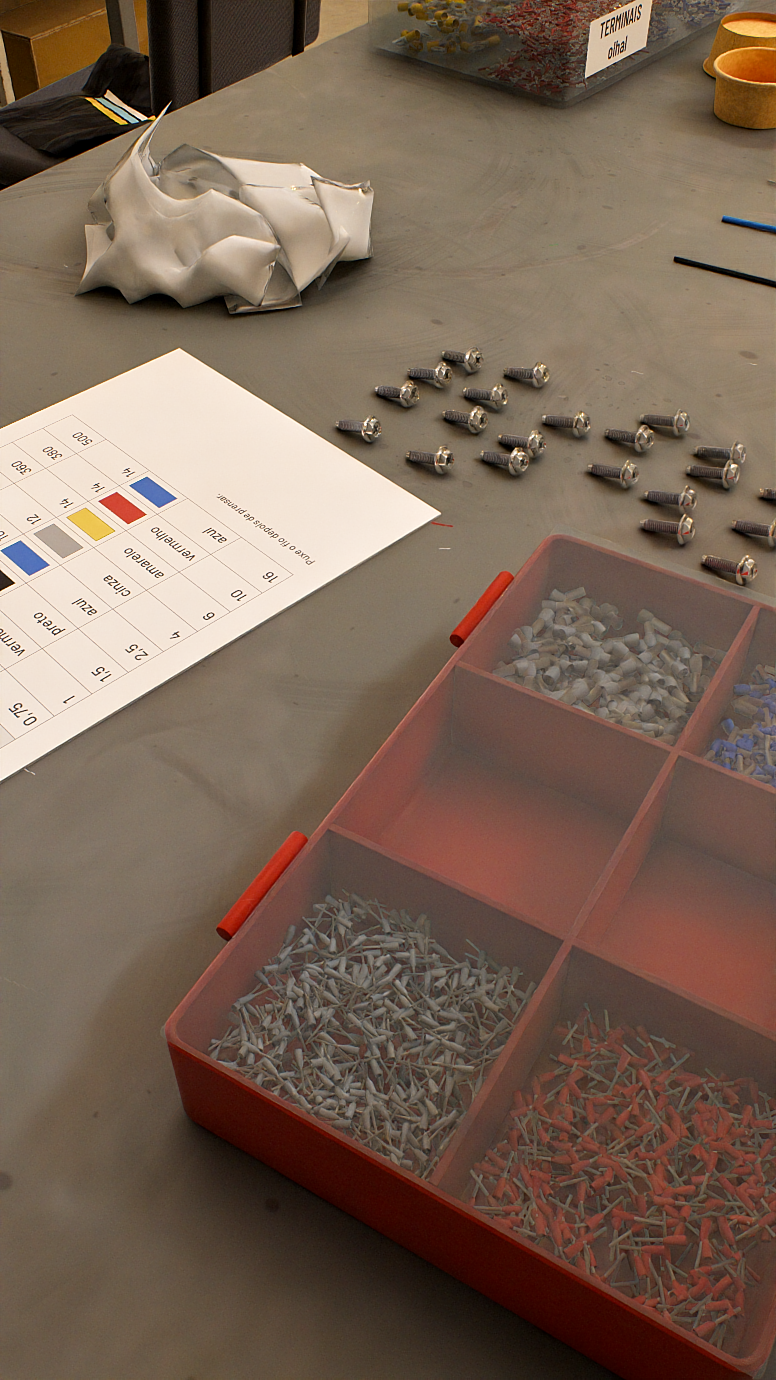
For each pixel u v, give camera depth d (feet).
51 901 1.478
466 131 3.058
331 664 1.759
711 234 2.679
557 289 2.510
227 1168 1.255
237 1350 1.137
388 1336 1.146
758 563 1.916
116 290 2.502
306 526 1.968
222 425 2.163
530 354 2.337
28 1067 1.331
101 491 2.030
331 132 3.051
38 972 1.411
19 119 6.210
